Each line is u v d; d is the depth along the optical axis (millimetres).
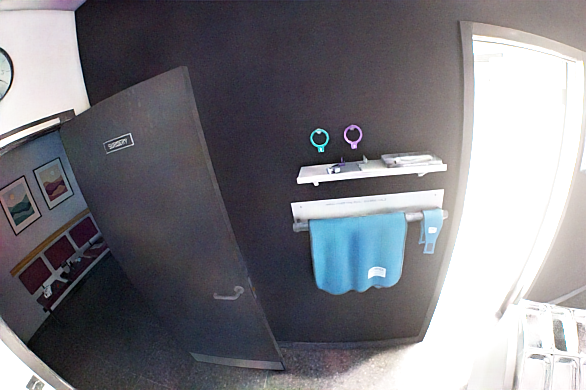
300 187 1096
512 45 661
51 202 2417
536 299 1270
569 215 912
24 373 410
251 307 1228
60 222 2558
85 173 942
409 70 796
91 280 2887
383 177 1019
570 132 747
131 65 905
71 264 2396
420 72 792
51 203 2416
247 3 752
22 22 444
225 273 1120
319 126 956
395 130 916
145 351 1810
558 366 451
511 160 1384
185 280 1189
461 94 796
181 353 1804
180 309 1340
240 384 1521
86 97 990
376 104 881
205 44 844
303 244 1247
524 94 1083
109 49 867
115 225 1072
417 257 1196
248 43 830
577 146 716
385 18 718
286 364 1650
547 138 942
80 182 973
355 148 978
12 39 426
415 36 729
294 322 1597
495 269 1642
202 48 853
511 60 1114
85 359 1623
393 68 804
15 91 535
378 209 1089
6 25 361
